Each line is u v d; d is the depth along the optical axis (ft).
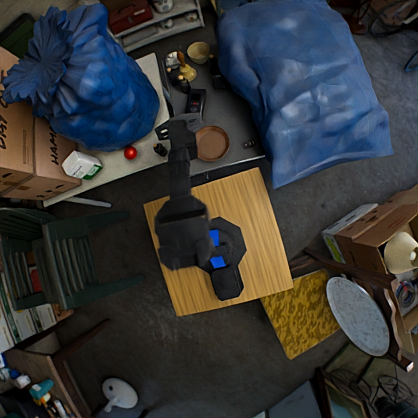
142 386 5.381
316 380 4.636
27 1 3.065
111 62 1.932
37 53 1.610
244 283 2.598
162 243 1.273
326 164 2.273
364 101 1.804
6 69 1.809
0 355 3.181
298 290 3.455
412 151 4.427
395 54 4.471
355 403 4.022
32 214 2.908
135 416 5.401
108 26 4.637
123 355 5.491
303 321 3.415
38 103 1.771
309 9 1.817
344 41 1.782
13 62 1.912
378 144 2.094
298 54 1.924
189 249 1.229
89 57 1.714
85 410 3.342
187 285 2.704
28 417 2.491
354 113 1.809
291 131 2.060
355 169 4.716
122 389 5.207
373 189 4.625
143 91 2.510
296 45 1.950
